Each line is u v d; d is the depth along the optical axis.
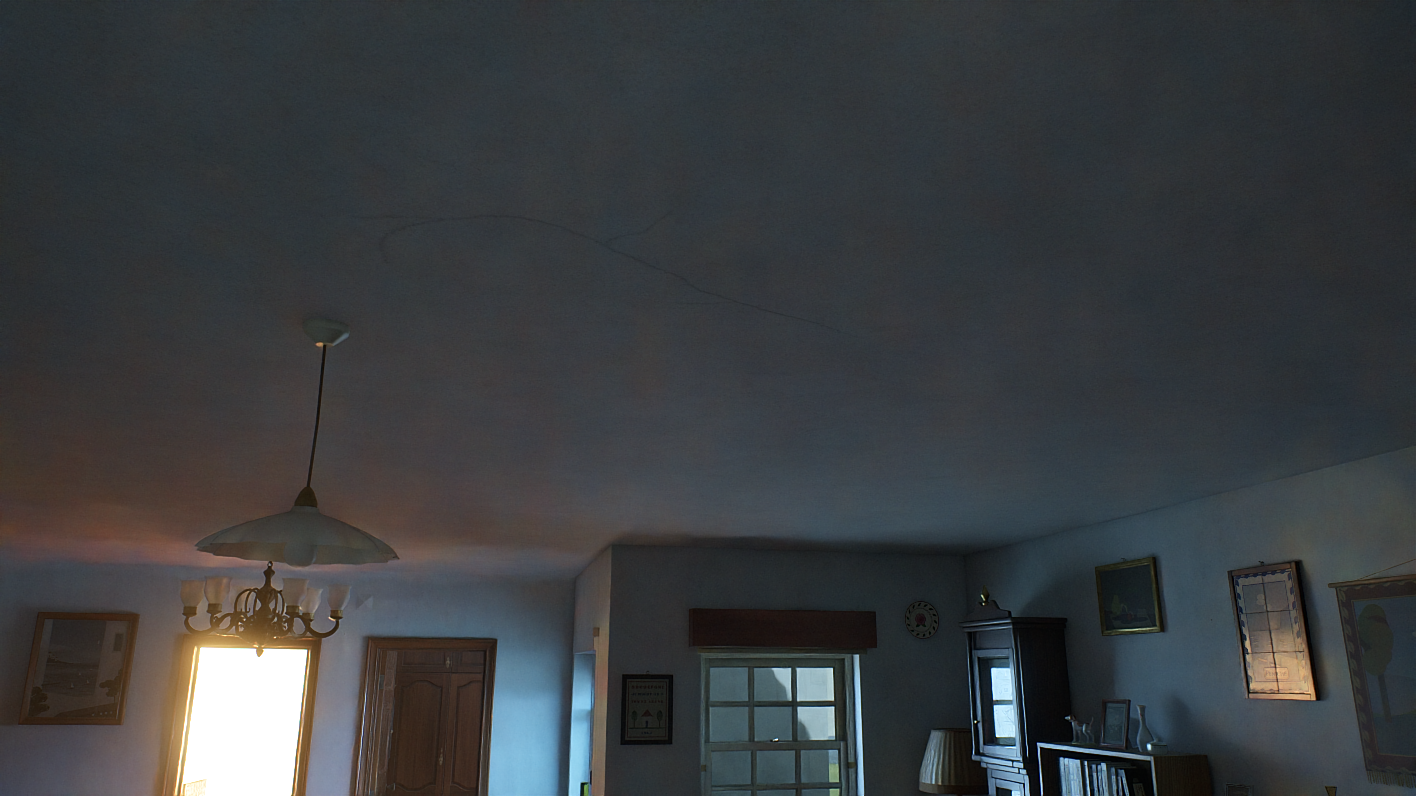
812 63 1.098
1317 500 3.259
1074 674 4.529
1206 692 3.698
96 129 1.232
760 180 1.361
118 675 6.174
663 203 1.428
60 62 1.095
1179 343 2.020
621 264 1.642
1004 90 1.147
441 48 1.073
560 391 2.383
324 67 1.107
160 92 1.154
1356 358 2.110
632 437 2.845
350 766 6.364
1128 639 4.169
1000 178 1.351
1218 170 1.324
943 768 4.917
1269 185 1.364
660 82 1.135
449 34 1.050
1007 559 5.181
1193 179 1.349
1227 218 1.464
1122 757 4.114
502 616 6.841
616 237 1.541
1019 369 2.198
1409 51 1.065
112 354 2.116
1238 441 2.868
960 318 1.884
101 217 1.474
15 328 1.955
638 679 5.036
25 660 6.096
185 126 1.226
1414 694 2.859
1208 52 1.072
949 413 2.570
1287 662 3.317
